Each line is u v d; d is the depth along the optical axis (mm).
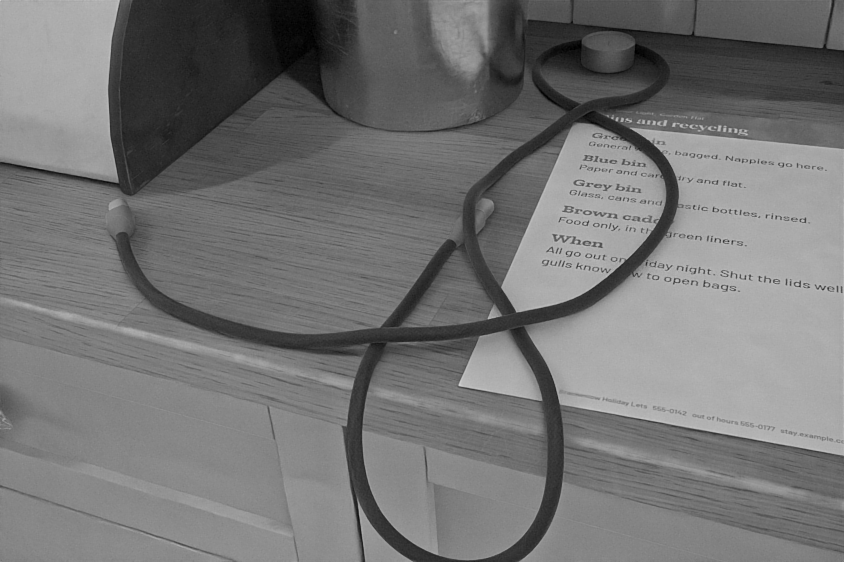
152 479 608
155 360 489
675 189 552
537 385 436
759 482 386
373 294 499
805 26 713
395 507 516
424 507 507
